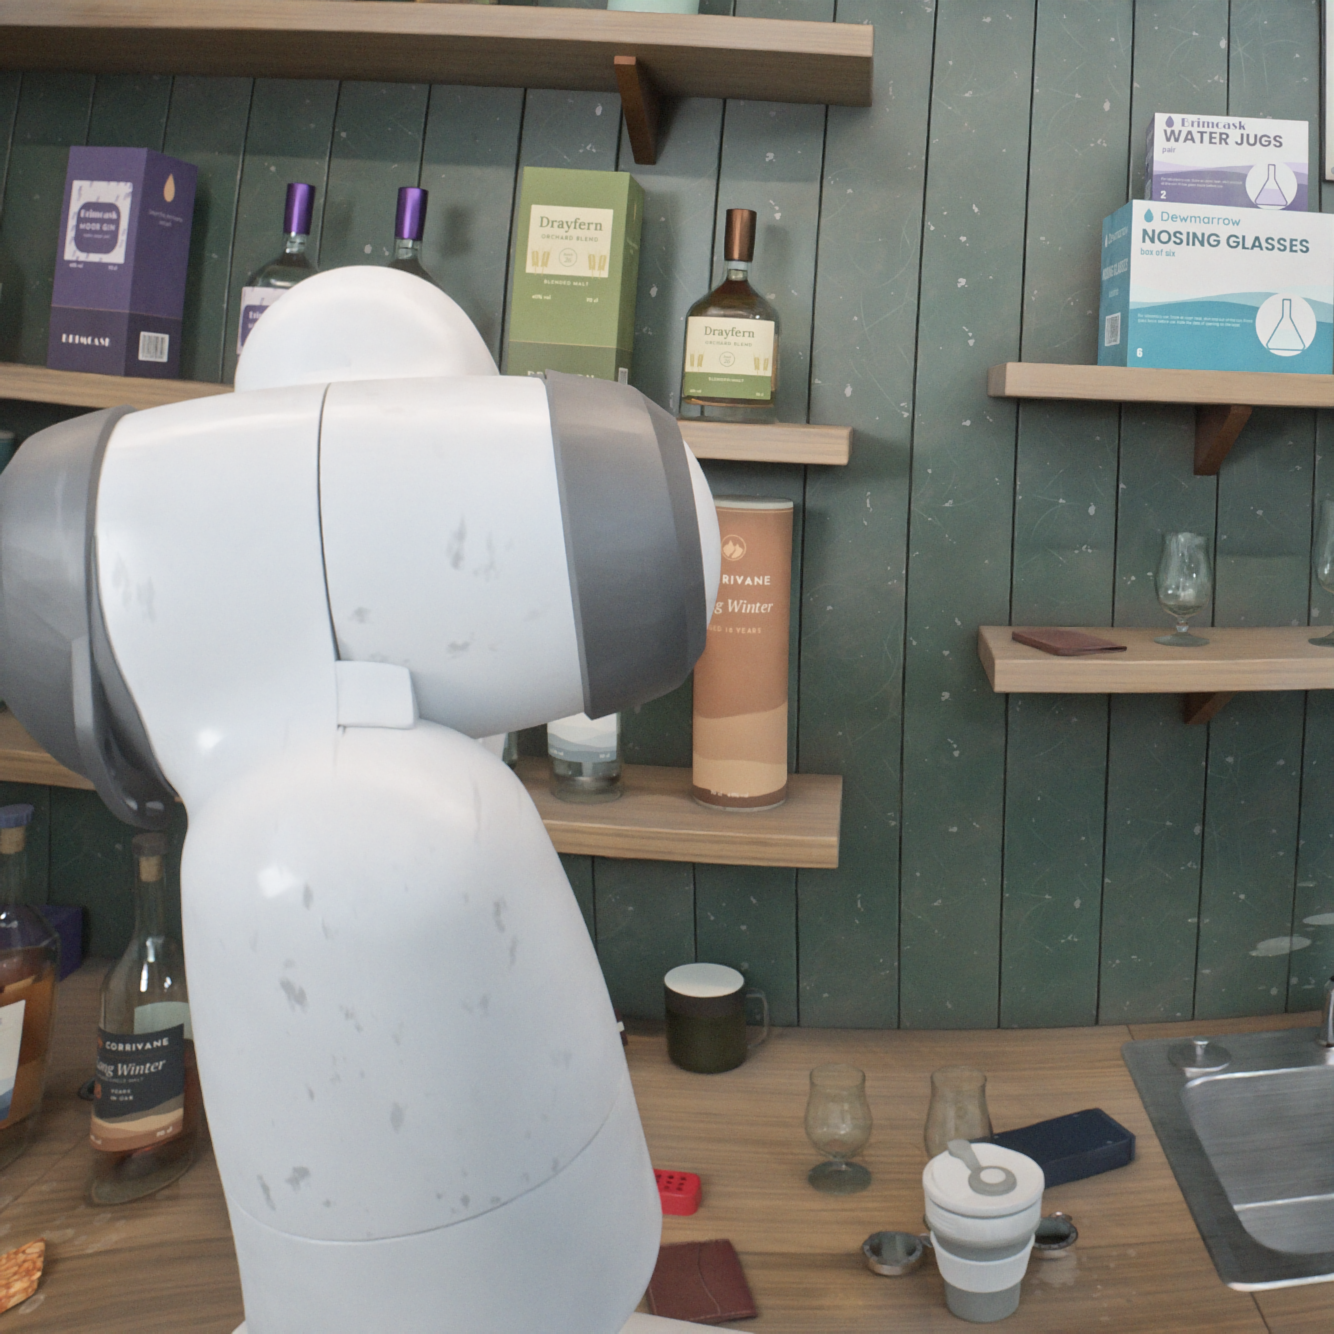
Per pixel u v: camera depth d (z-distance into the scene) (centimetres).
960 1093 114.0
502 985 24.9
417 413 32.0
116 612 26.0
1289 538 141.7
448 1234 23.4
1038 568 136.6
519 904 26.0
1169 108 145.1
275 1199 22.5
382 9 110.9
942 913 130.2
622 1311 27.2
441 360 39.8
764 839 108.4
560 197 117.6
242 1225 23.3
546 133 132.8
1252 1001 134.5
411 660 29.4
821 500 133.5
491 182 131.2
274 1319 23.4
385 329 39.0
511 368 114.8
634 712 127.3
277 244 126.0
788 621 121.1
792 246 136.1
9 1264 72.8
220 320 123.8
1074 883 133.0
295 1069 22.1
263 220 126.0
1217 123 131.9
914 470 135.6
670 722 127.9
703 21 116.2
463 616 30.0
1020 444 137.8
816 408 134.6
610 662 32.4
